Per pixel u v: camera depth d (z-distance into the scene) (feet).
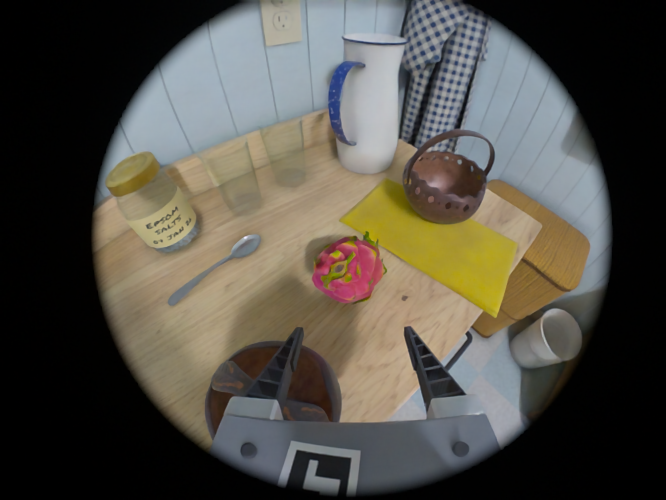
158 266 0.991
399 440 0.247
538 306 2.329
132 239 1.084
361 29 1.360
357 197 1.329
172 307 0.872
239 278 0.974
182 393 0.676
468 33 1.407
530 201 2.621
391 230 1.160
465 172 1.198
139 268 0.977
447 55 1.562
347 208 1.268
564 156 2.245
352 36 1.102
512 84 2.300
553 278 2.000
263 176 1.432
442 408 0.319
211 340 0.803
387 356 0.796
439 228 1.182
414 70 1.565
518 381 2.991
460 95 1.760
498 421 2.661
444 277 0.994
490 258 1.064
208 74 1.007
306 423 0.269
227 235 1.122
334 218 1.217
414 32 1.407
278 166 1.505
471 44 1.462
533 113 2.292
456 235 1.155
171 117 1.015
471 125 2.963
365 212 1.236
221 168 1.308
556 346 2.951
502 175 2.977
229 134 1.279
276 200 1.293
